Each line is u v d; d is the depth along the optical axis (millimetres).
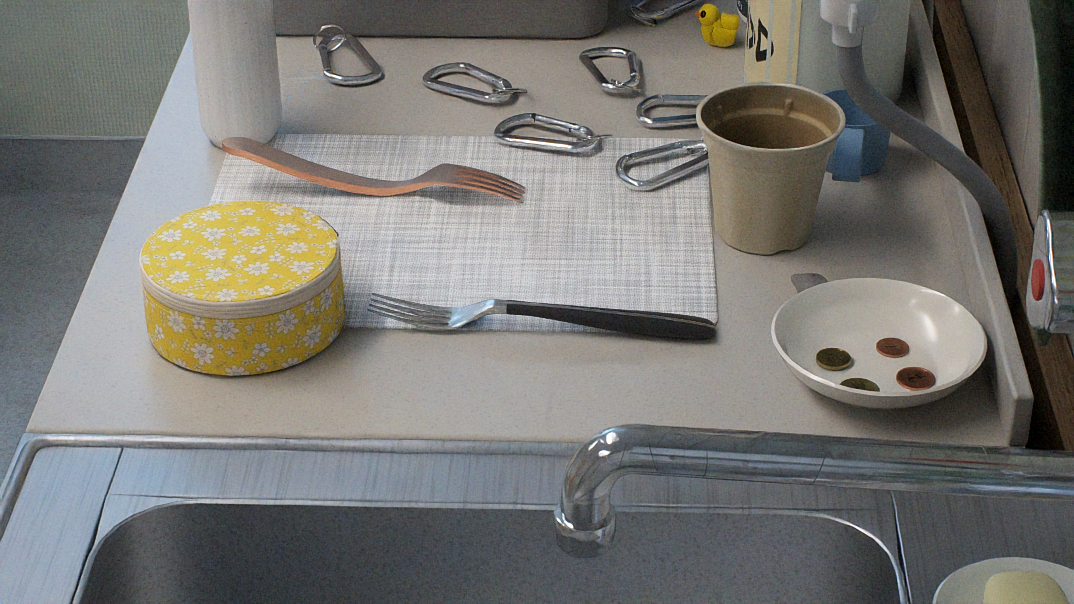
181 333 1221
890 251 1344
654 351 1249
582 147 1446
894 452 775
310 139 1476
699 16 1589
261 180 1427
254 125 1448
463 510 1127
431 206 1395
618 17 1646
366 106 1521
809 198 1323
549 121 1479
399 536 1137
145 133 3177
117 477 1149
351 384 1223
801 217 1329
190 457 1164
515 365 1238
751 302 1294
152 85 3133
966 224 1308
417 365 1239
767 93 1360
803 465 774
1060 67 965
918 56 1523
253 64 1425
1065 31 955
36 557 1092
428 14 1603
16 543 1102
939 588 1040
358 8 1602
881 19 1455
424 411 1199
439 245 1352
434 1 1596
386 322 1276
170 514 1133
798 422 1187
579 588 1150
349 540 1140
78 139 3183
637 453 774
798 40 1461
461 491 1136
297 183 1423
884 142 1419
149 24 3079
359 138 1477
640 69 1568
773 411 1197
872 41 1461
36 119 3172
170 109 1519
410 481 1144
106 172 3215
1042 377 1278
